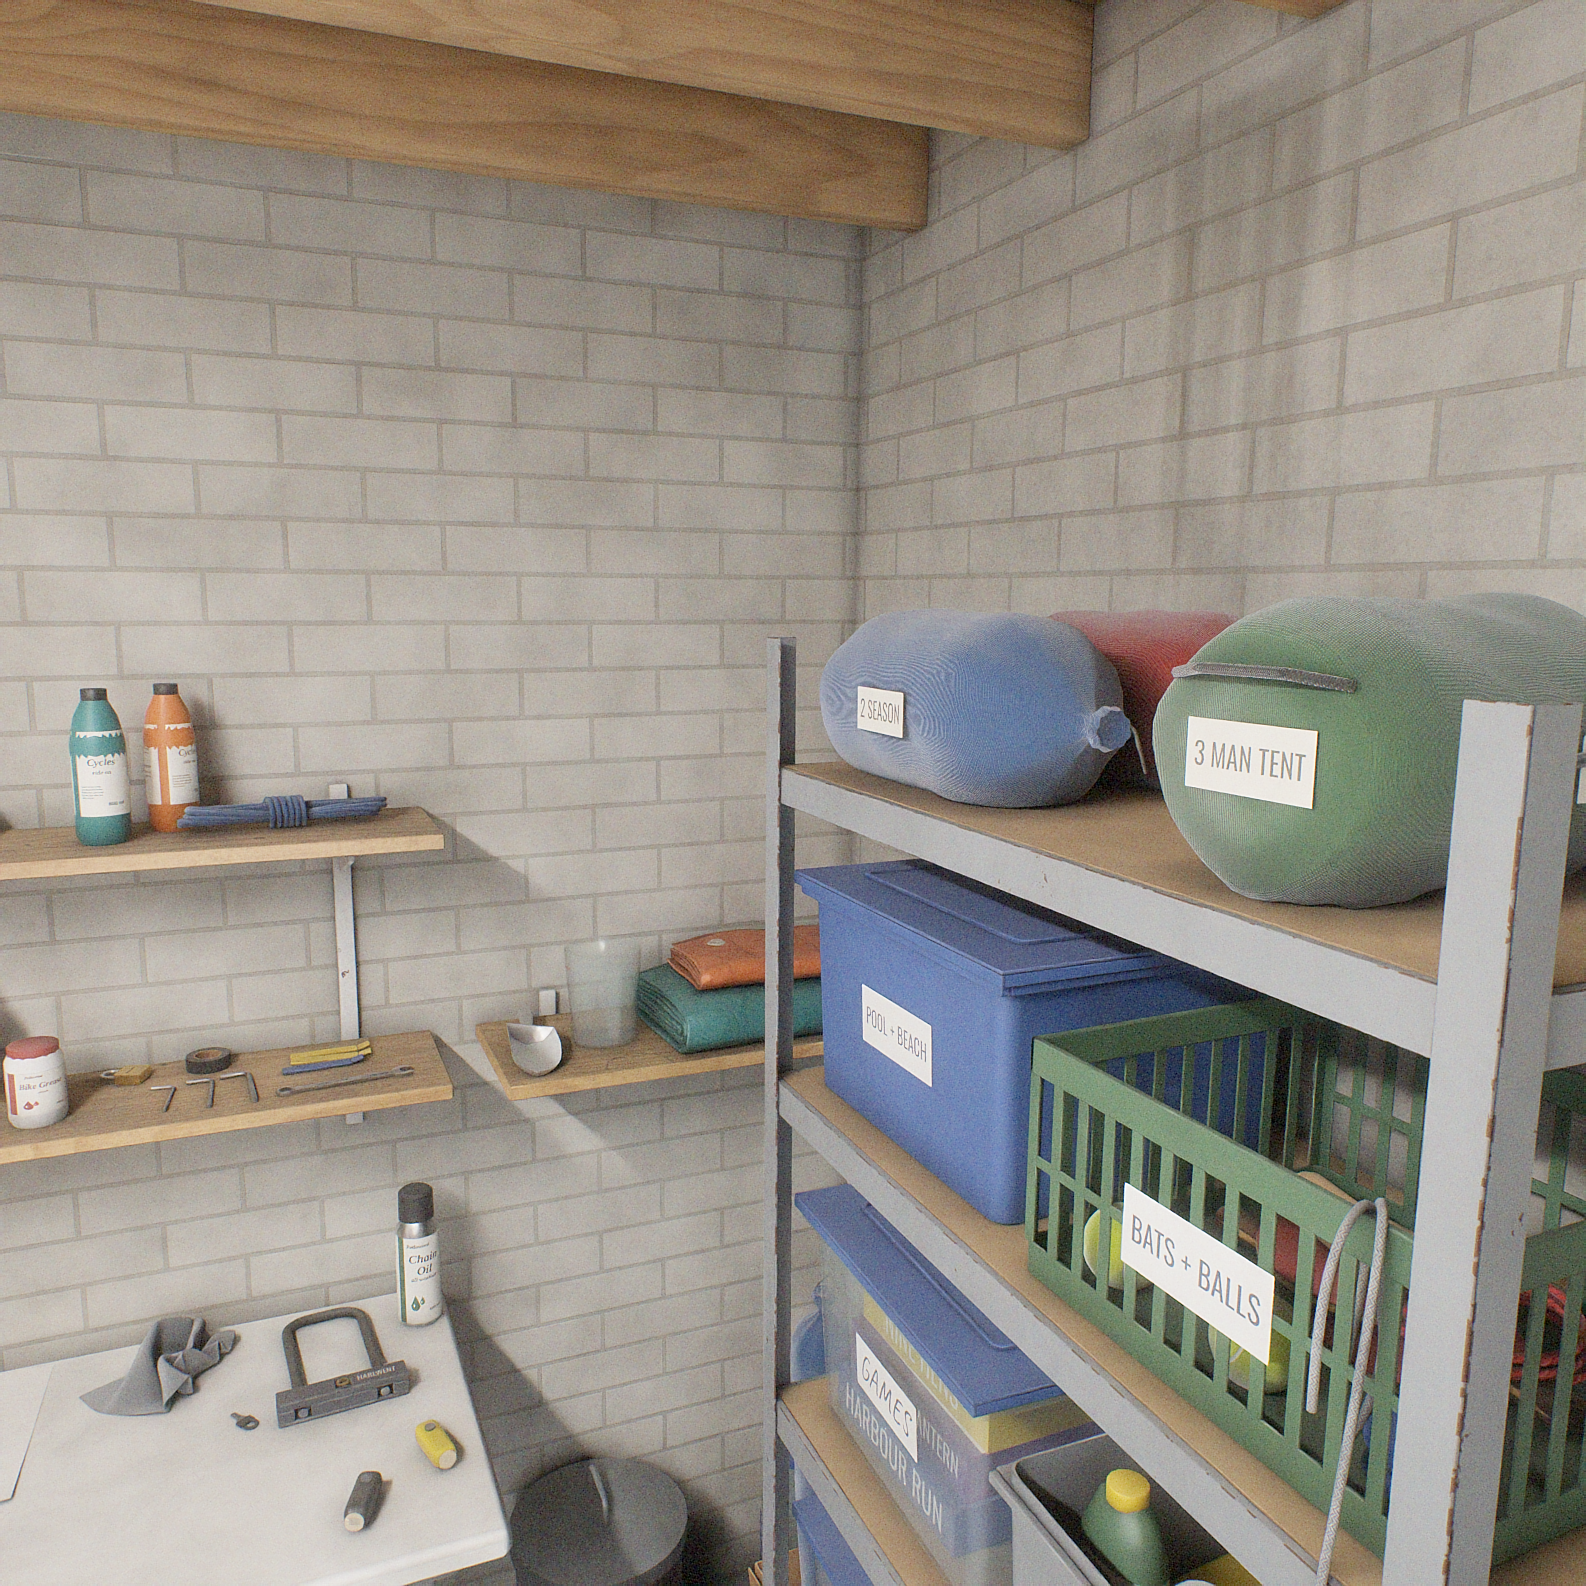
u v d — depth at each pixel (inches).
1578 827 31.06
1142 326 57.88
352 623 73.96
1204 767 31.56
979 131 59.78
